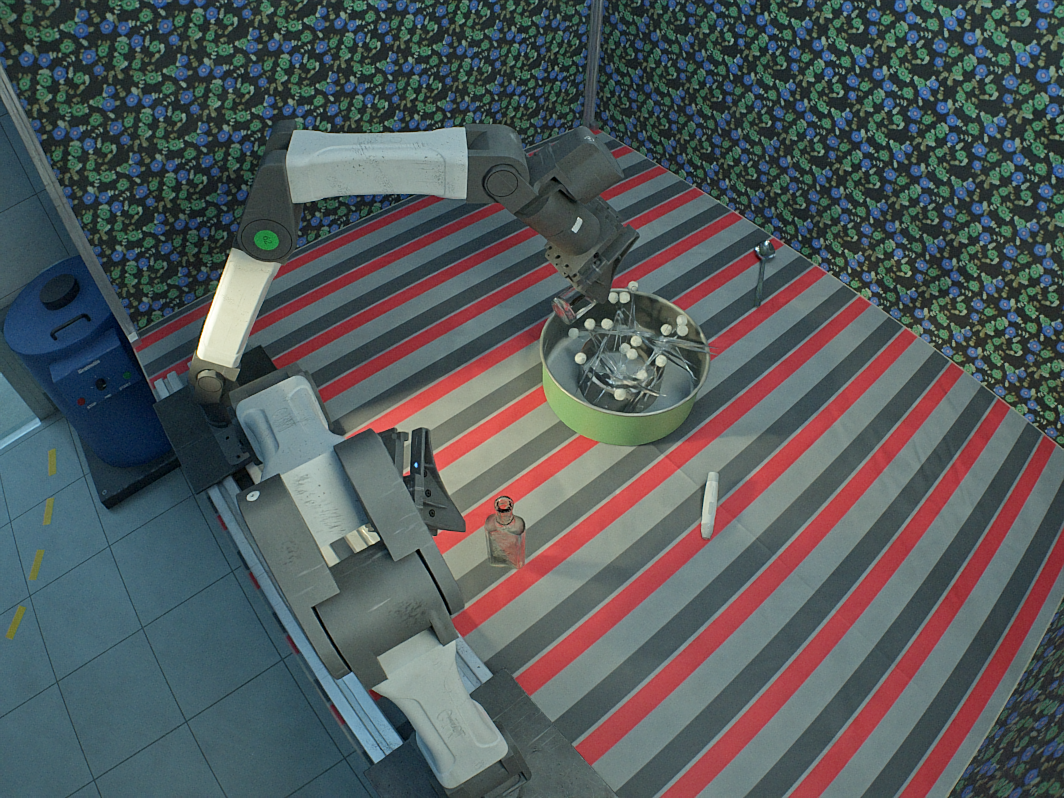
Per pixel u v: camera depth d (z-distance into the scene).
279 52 0.942
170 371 1.018
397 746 0.649
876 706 0.716
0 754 1.259
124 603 1.559
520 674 0.745
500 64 1.258
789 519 0.885
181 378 1.010
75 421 1.597
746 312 1.142
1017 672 0.731
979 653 0.752
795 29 1.001
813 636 0.777
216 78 0.898
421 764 0.633
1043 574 0.822
